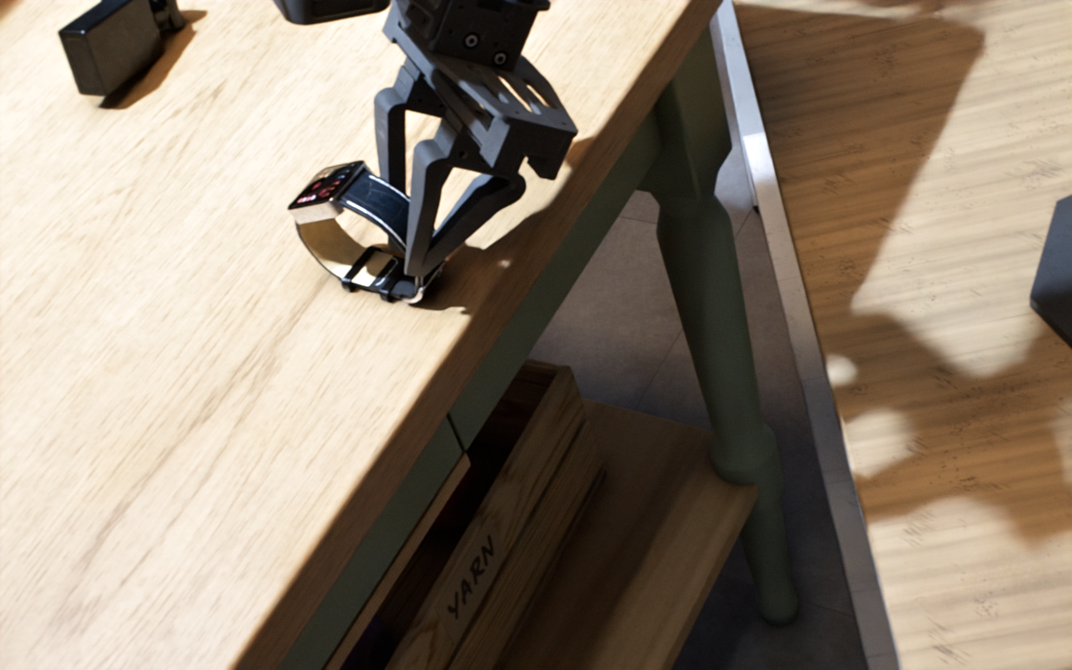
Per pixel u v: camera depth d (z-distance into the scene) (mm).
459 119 689
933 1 1151
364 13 651
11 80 1025
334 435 733
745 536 1411
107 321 831
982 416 883
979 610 800
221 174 897
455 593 1166
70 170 936
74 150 950
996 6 1130
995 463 859
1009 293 940
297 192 868
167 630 677
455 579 1162
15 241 900
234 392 769
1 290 872
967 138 1042
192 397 774
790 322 1607
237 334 798
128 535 721
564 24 916
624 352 1823
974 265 963
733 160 2009
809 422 1530
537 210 808
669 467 1366
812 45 1150
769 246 1691
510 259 789
